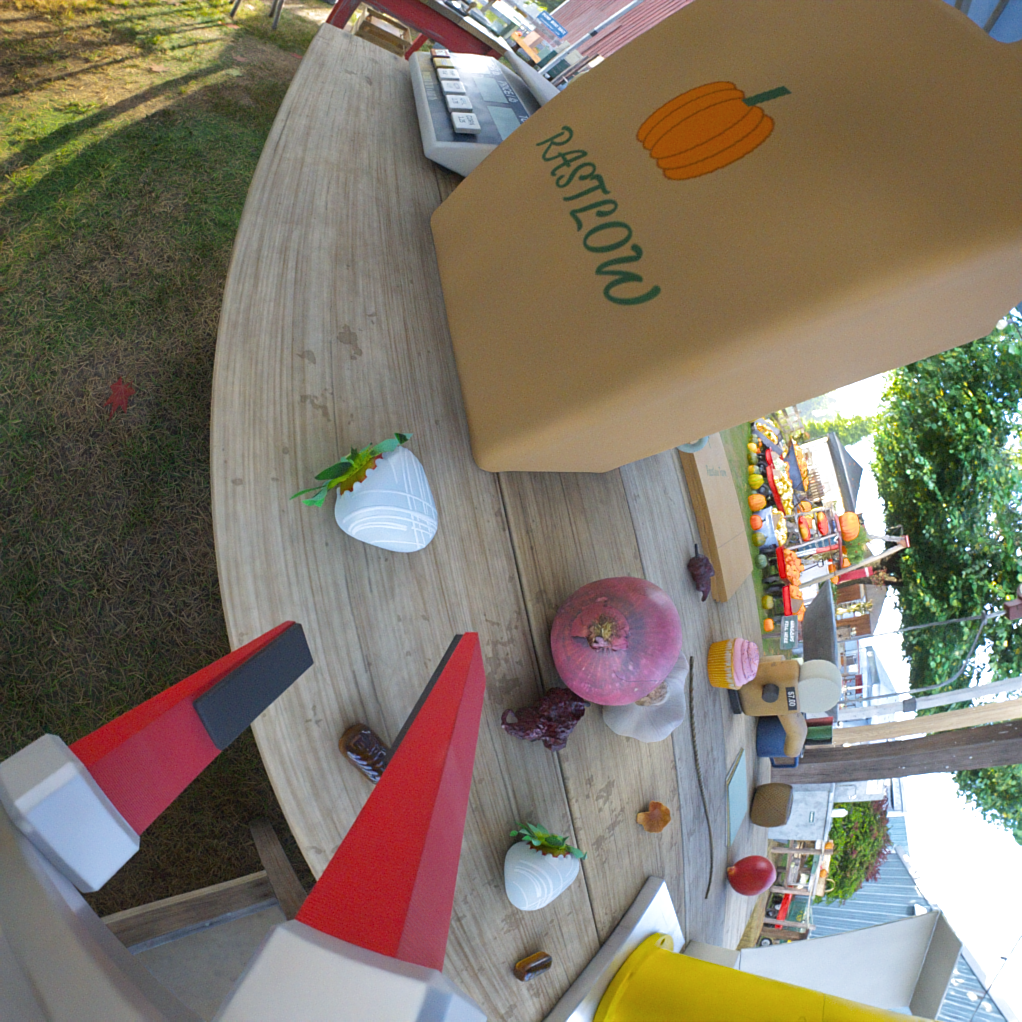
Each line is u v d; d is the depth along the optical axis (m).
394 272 0.205
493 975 0.112
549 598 0.226
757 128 0.088
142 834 0.346
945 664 3.541
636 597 0.180
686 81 0.101
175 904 0.236
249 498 0.126
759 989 0.096
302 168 0.169
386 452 0.141
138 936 0.159
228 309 0.131
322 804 0.109
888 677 7.737
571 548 0.253
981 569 3.233
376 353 0.183
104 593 0.471
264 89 0.879
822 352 0.120
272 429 0.138
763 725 0.496
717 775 0.354
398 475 0.135
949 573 4.346
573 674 0.179
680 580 0.370
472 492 0.205
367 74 0.239
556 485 0.259
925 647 4.693
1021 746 0.312
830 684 0.324
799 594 3.751
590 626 0.172
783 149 0.084
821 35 0.053
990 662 2.795
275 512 0.132
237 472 0.124
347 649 0.138
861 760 0.667
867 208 0.070
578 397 0.160
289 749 0.109
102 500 0.503
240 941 0.255
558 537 0.246
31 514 0.374
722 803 0.355
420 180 0.247
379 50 0.269
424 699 0.050
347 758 0.115
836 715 0.670
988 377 2.699
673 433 0.218
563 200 0.158
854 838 3.940
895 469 5.651
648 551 0.332
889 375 6.829
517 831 0.149
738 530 0.534
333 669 0.131
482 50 0.898
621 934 0.172
